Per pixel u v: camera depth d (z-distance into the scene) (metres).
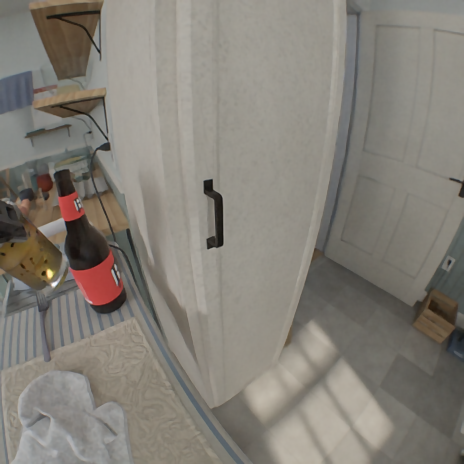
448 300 1.136
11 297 0.372
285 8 0.240
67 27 0.429
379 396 0.840
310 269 1.786
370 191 1.412
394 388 0.856
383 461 0.534
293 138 0.383
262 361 0.873
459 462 0.347
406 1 0.686
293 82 0.323
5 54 0.896
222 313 0.487
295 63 0.306
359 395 0.871
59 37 0.479
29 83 1.053
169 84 0.227
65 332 0.331
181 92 0.230
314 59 0.325
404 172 1.155
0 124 1.171
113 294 0.372
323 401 0.878
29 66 1.114
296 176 0.438
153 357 0.315
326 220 1.851
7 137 1.269
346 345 1.153
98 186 0.974
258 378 1.020
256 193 0.386
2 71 0.959
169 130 0.256
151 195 0.360
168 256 0.389
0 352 0.252
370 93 1.133
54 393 0.222
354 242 1.652
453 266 1.106
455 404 0.632
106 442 0.178
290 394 0.931
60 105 0.483
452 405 0.636
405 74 0.903
